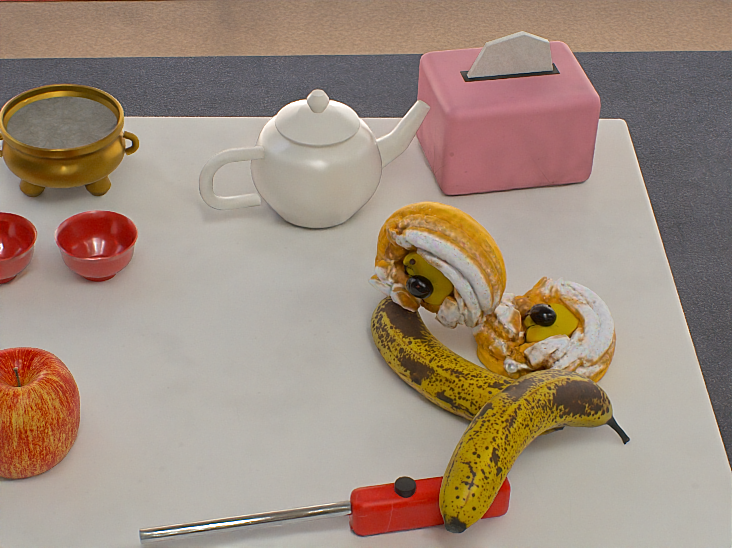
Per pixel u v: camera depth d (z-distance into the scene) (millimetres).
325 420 1224
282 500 1162
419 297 1240
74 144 1387
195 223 1400
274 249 1377
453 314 1244
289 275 1352
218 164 1353
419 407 1239
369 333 1301
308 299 1329
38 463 1149
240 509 1154
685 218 2672
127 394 1238
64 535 1130
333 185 1357
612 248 1395
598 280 1362
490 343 1263
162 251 1369
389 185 1451
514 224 1415
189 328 1297
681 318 1329
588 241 1401
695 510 1169
